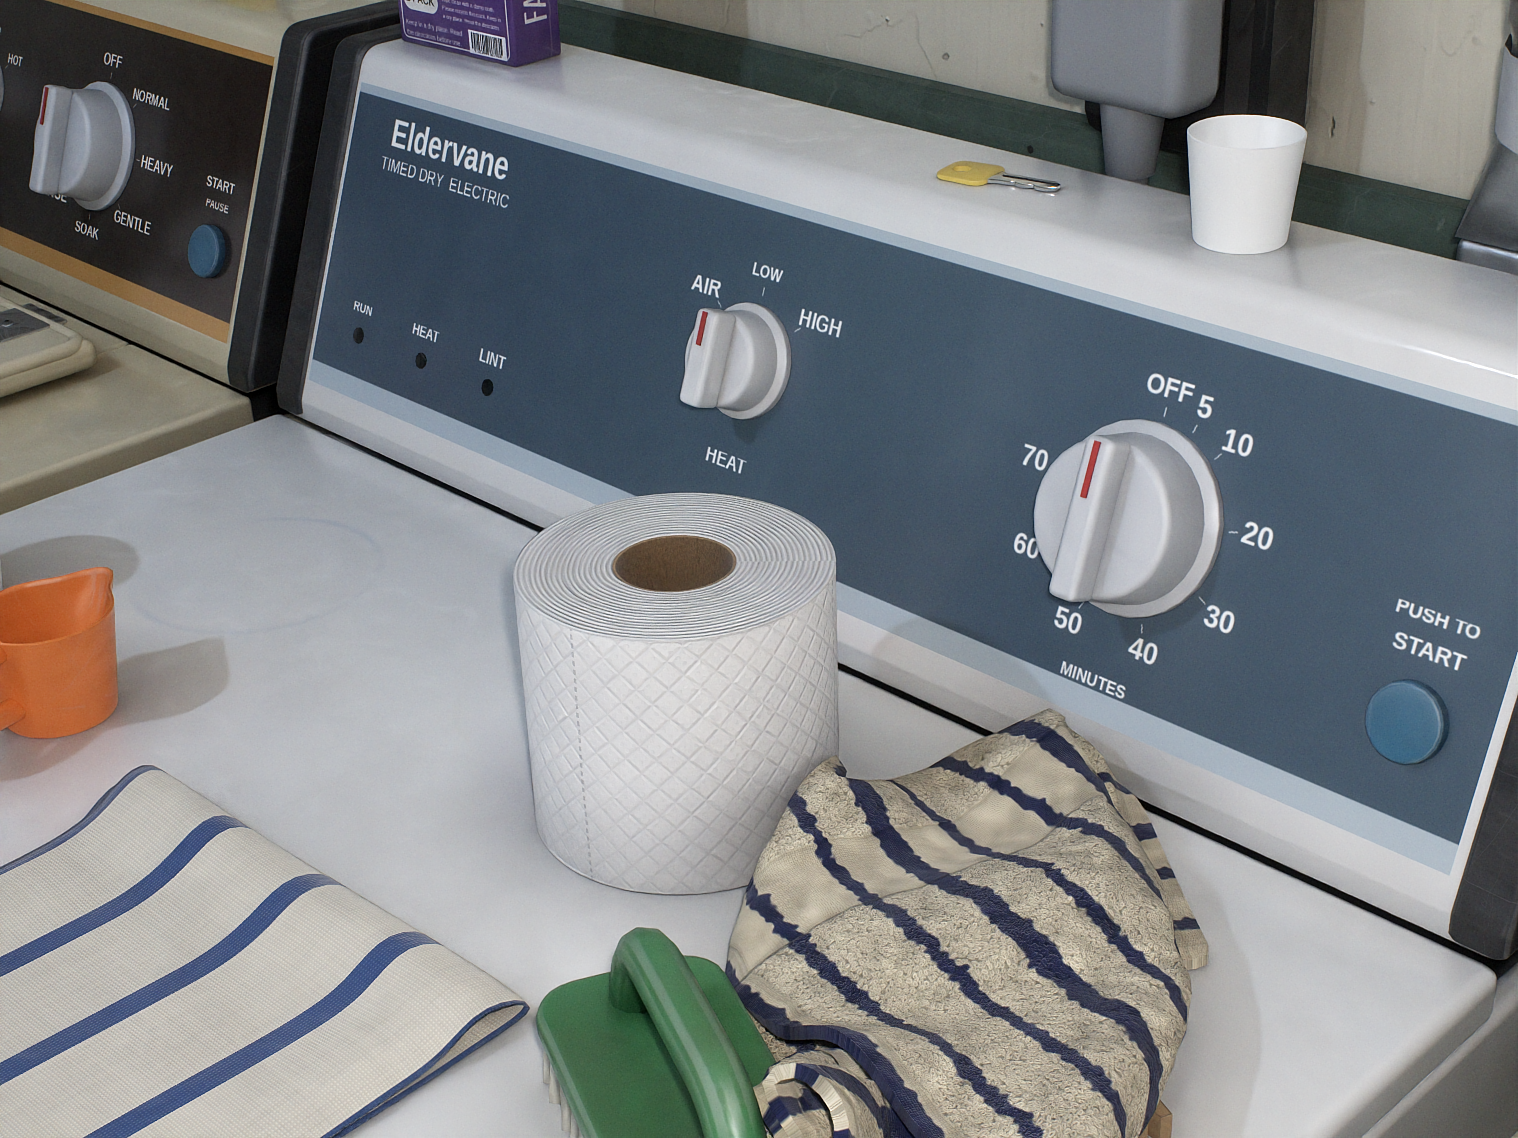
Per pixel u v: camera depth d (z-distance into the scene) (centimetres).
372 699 90.2
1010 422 85.2
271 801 83.9
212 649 94.3
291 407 115.4
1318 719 76.9
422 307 108.2
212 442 113.0
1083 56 88.7
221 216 119.1
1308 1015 71.1
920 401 88.1
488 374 105.1
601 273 99.9
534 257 102.8
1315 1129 66.6
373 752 86.7
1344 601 76.1
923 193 88.5
